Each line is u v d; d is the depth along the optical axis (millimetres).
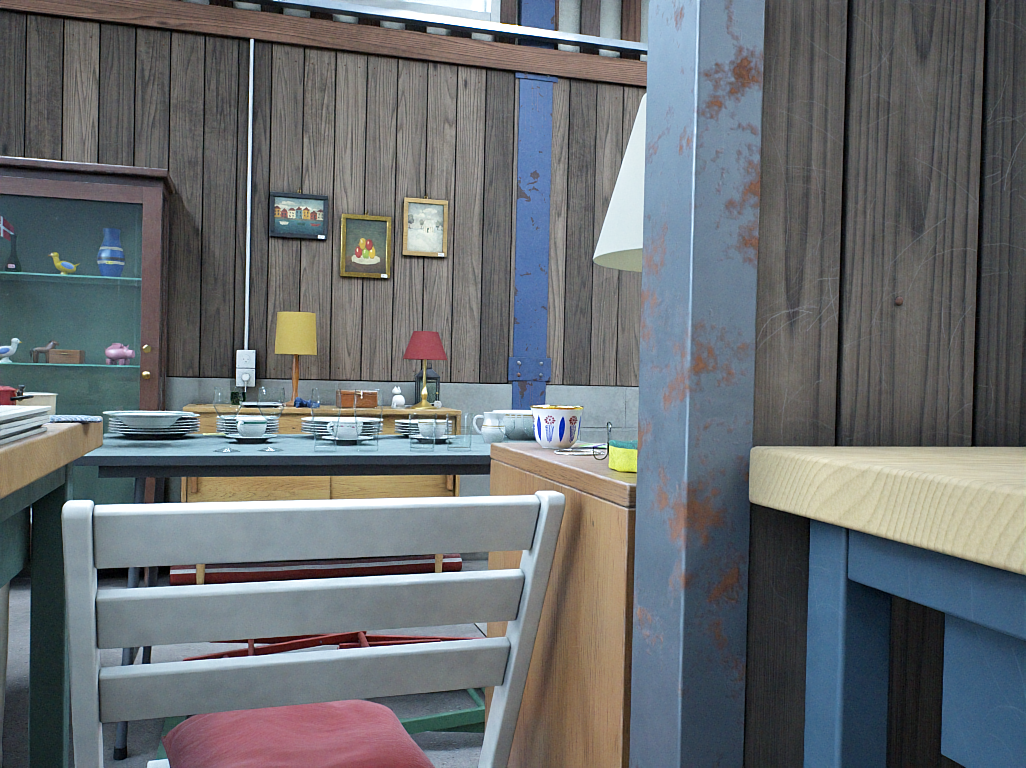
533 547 855
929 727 711
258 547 770
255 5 4399
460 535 826
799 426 672
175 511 733
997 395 723
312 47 4431
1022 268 727
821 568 614
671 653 659
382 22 4570
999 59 716
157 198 3889
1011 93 720
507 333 4737
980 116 712
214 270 4326
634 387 4946
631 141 956
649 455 701
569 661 875
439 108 4611
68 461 977
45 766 1137
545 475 955
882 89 686
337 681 863
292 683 848
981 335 718
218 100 4315
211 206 4316
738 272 652
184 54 4268
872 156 685
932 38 698
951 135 704
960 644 553
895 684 701
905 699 704
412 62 4568
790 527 672
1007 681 519
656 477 688
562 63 4761
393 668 876
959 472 487
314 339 4248
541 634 958
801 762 679
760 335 662
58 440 922
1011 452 646
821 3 670
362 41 4471
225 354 4349
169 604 770
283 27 4365
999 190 719
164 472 2210
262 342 4395
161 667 806
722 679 655
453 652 889
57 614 1137
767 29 658
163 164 4254
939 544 469
